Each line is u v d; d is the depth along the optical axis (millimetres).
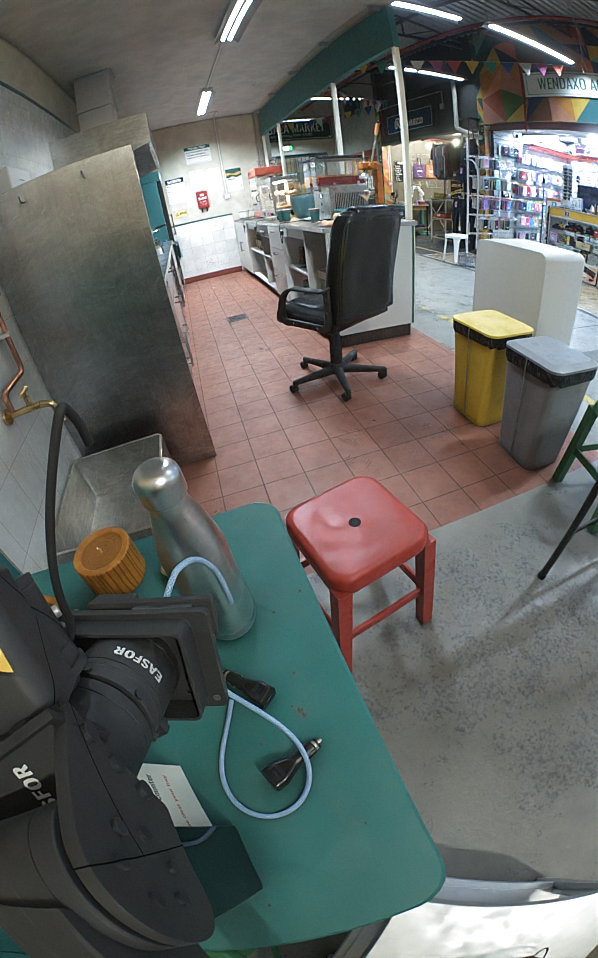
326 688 388
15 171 970
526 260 1609
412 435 1910
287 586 499
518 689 925
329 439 1961
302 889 222
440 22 2900
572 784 668
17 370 1207
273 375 2617
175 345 1552
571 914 157
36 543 1096
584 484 1495
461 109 4504
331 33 1794
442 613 1164
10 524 973
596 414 1224
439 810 715
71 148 1677
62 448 1500
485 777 757
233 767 327
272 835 269
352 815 280
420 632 1125
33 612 120
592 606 1067
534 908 209
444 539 1392
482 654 1033
